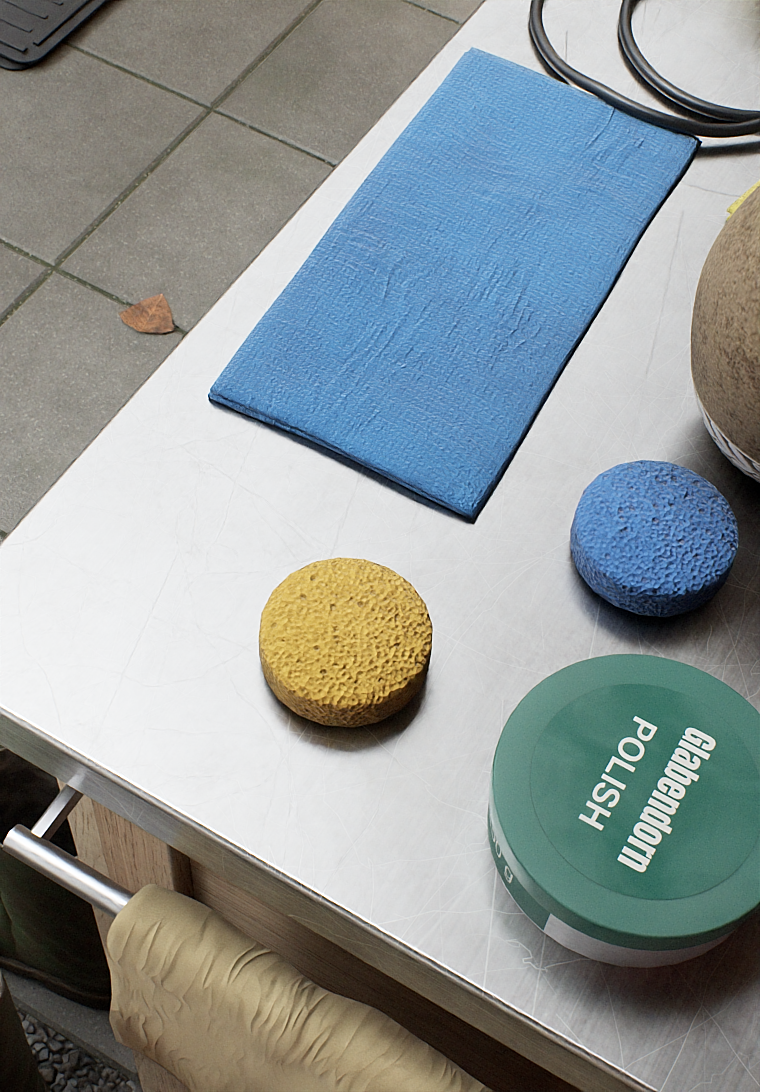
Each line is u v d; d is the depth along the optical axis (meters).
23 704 0.652
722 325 0.657
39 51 2.178
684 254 0.819
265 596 0.688
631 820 0.591
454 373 0.759
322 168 2.101
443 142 0.846
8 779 1.248
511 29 0.913
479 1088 0.649
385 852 0.625
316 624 0.651
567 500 0.726
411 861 0.623
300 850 0.623
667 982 0.601
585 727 0.612
